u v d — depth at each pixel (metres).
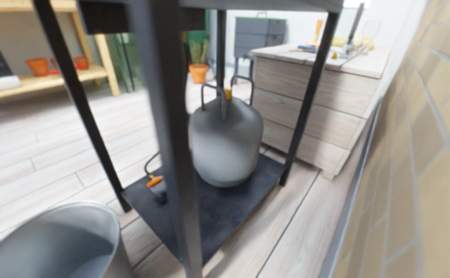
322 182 0.866
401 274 0.190
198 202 0.615
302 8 0.387
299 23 1.731
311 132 0.832
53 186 0.781
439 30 0.546
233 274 0.539
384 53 1.035
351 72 0.634
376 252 0.275
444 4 0.637
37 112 1.355
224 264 0.561
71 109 1.415
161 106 0.163
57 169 0.868
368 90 0.631
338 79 0.677
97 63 1.851
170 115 0.171
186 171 0.224
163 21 0.132
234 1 0.319
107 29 0.449
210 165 0.601
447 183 0.189
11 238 0.378
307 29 1.710
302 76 0.757
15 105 1.446
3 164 0.877
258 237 0.636
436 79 0.379
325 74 0.698
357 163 0.994
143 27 0.133
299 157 0.928
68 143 1.047
